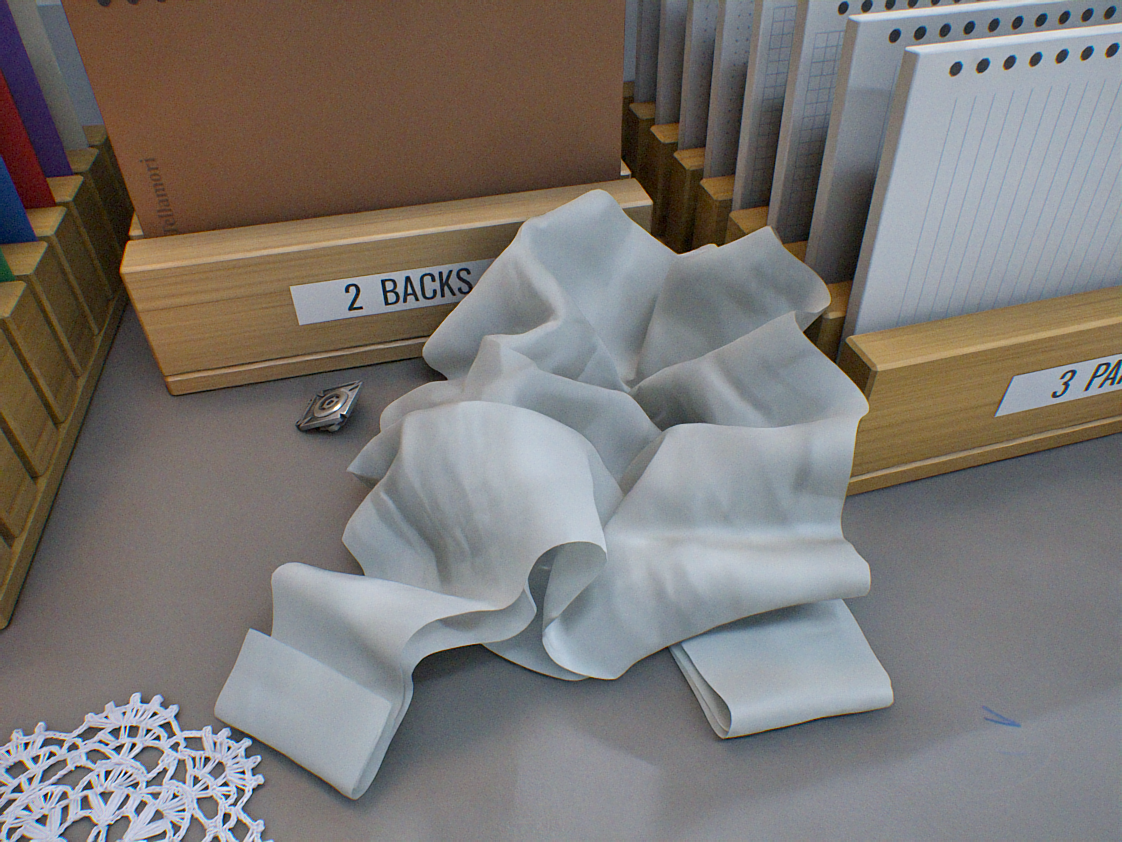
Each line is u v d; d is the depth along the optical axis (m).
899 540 0.310
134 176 0.336
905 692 0.264
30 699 0.263
